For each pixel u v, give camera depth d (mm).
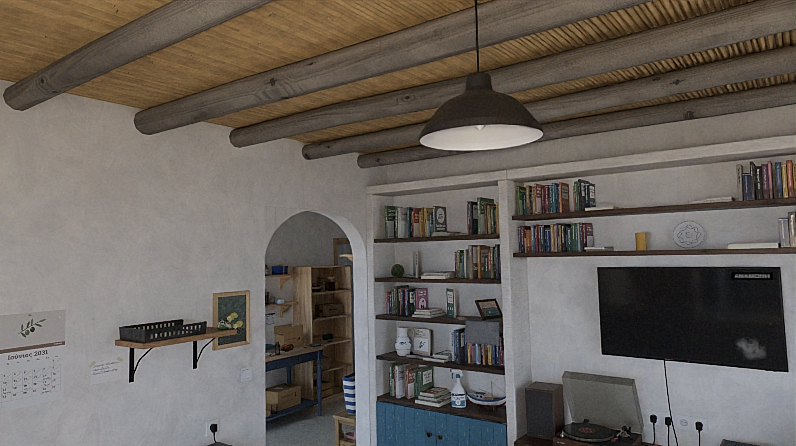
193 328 2937
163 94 2788
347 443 4755
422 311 4282
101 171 2863
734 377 3232
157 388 3038
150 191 3065
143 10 1860
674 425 3398
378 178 4703
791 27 1820
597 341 3690
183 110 2741
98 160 2854
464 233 4089
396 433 4269
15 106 2540
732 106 2958
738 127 3261
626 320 3512
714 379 3289
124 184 2953
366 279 4510
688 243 3356
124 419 2891
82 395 2736
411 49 1938
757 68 2363
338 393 7066
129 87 2671
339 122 2974
